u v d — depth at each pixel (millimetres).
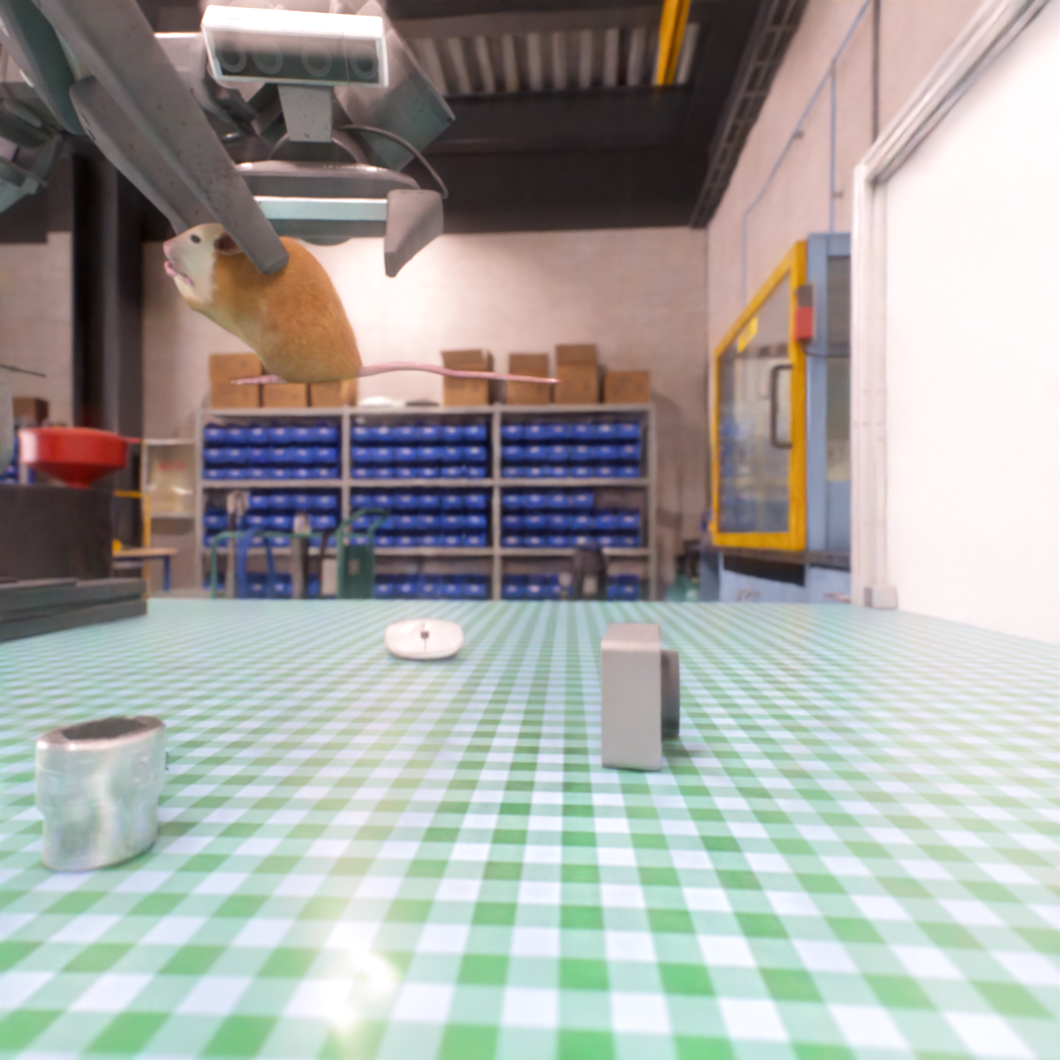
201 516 6709
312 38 356
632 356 6891
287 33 353
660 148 6886
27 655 508
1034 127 597
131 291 7098
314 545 6688
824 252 1524
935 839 200
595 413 6743
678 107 6624
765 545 1761
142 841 189
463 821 210
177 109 213
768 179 4532
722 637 592
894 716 335
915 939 151
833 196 3438
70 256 7069
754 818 213
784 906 163
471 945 147
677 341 6859
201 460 6711
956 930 154
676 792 234
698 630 636
